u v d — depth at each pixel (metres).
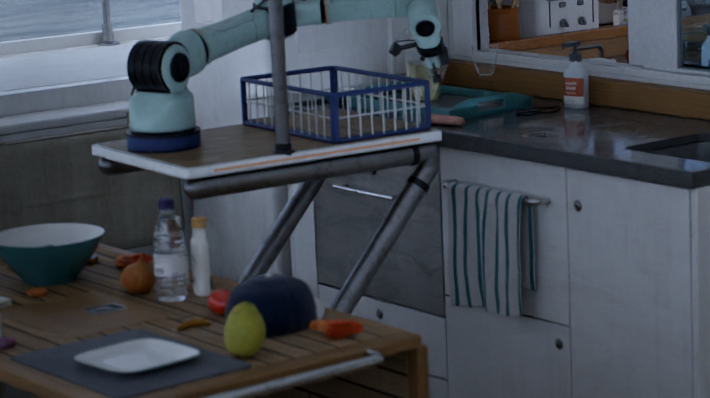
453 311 5.286
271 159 4.650
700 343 4.621
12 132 5.727
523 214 4.969
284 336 4.003
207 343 3.970
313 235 5.719
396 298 5.466
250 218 5.893
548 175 4.921
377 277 5.518
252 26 4.972
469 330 5.247
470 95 5.751
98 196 5.857
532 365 5.076
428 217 5.306
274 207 5.798
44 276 4.466
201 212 6.091
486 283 5.060
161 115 4.725
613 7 7.106
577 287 4.903
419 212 5.332
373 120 5.024
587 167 4.792
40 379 3.757
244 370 3.776
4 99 5.863
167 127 4.730
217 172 4.570
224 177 4.589
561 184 4.890
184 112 4.751
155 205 5.984
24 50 6.838
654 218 4.664
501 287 5.025
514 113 5.488
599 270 4.834
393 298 5.477
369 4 5.109
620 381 4.837
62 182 5.781
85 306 4.291
